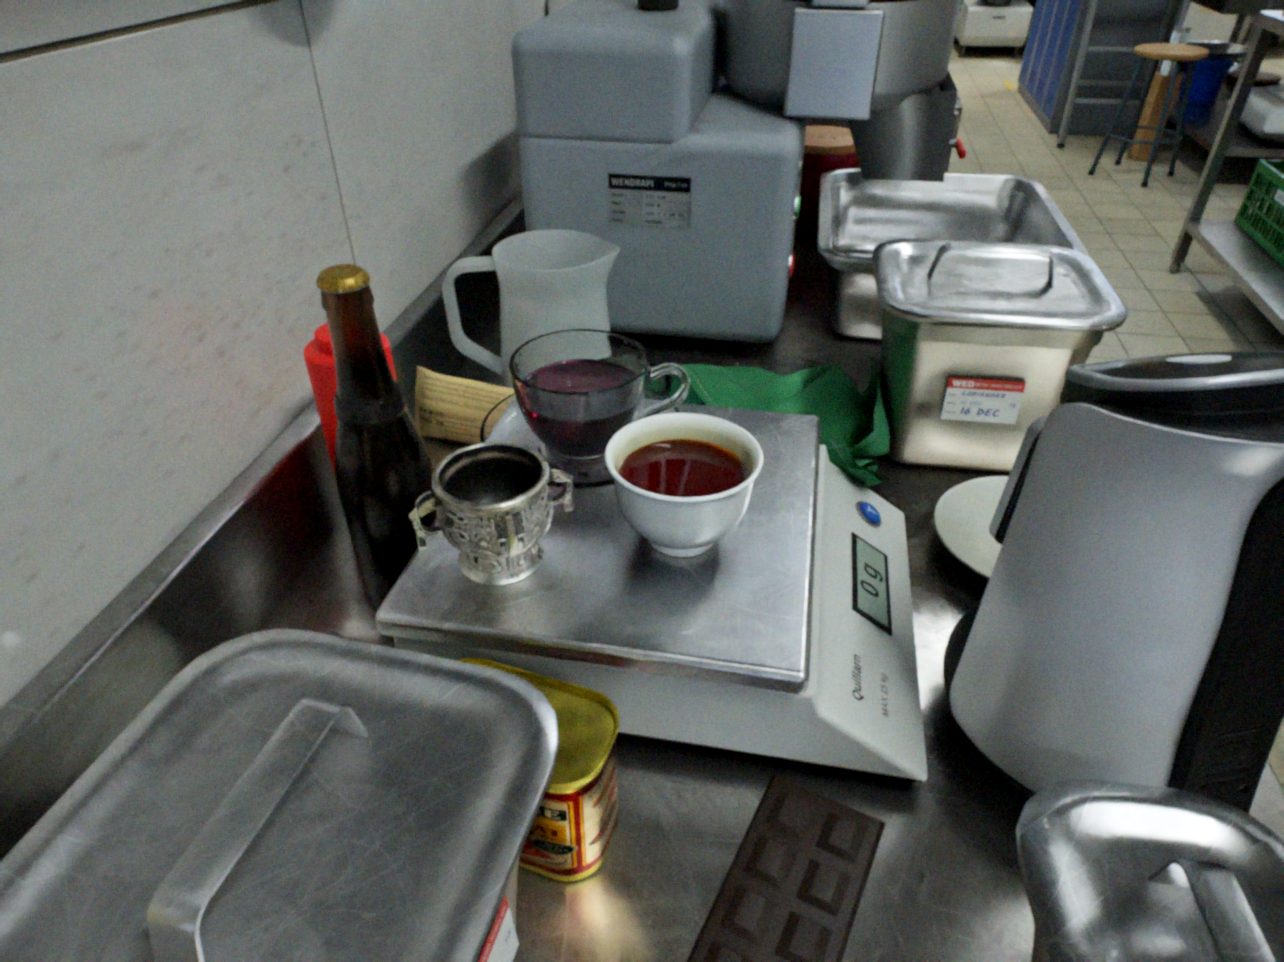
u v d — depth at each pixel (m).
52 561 0.442
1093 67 4.764
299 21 0.597
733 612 0.467
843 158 1.127
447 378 0.750
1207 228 3.116
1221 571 0.360
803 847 0.449
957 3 0.825
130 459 0.485
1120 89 4.799
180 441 0.523
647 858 0.448
